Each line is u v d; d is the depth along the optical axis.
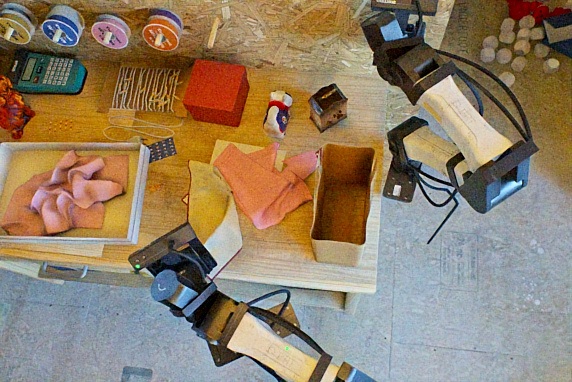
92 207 1.223
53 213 1.201
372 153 1.001
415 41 0.901
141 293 2.070
